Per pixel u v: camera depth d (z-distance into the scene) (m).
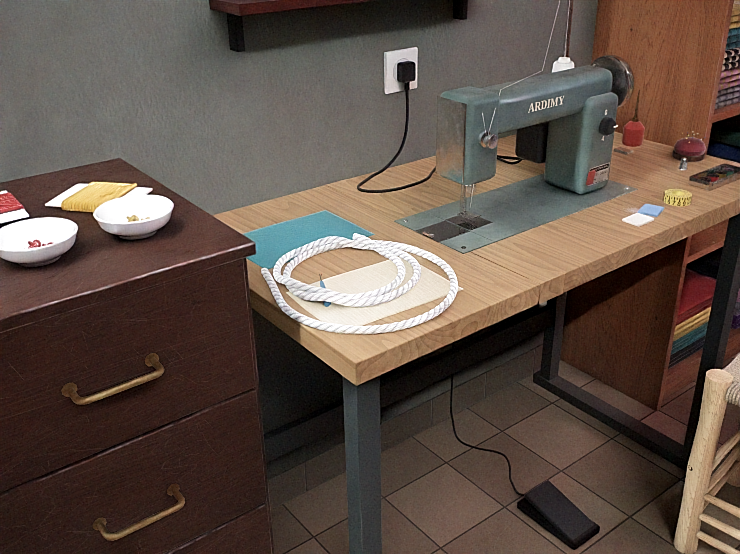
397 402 1.965
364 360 0.987
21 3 1.132
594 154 1.457
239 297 0.995
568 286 1.215
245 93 1.405
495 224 1.370
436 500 1.831
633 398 2.178
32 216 1.067
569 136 1.461
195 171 1.396
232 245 0.969
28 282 0.885
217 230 1.013
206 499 1.078
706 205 1.441
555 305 2.108
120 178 1.204
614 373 2.208
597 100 1.415
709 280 2.222
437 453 1.984
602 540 1.711
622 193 1.498
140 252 0.954
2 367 0.834
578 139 1.446
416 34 1.600
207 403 1.022
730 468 1.805
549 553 1.680
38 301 0.843
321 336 1.039
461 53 1.695
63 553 0.963
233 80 1.381
